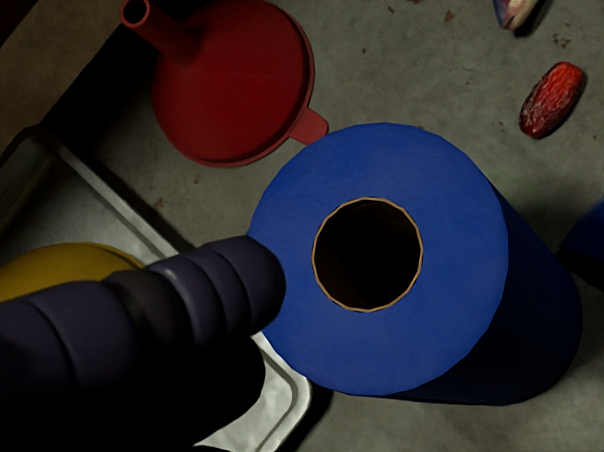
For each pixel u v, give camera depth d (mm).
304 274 363
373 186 359
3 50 1814
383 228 406
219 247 133
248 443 614
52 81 1757
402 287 472
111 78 714
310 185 369
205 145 645
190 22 634
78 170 666
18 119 1770
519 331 386
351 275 403
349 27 646
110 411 132
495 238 338
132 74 707
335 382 351
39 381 106
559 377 545
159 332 119
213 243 138
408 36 628
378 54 634
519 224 380
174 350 122
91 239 690
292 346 360
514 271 348
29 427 106
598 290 553
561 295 468
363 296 409
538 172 578
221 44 612
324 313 357
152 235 633
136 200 685
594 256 539
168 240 668
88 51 1739
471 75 606
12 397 103
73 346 109
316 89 646
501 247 338
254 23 634
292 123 645
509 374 428
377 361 346
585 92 577
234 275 130
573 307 512
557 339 474
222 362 144
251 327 133
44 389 106
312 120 640
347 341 352
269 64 626
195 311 124
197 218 663
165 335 120
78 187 703
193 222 663
